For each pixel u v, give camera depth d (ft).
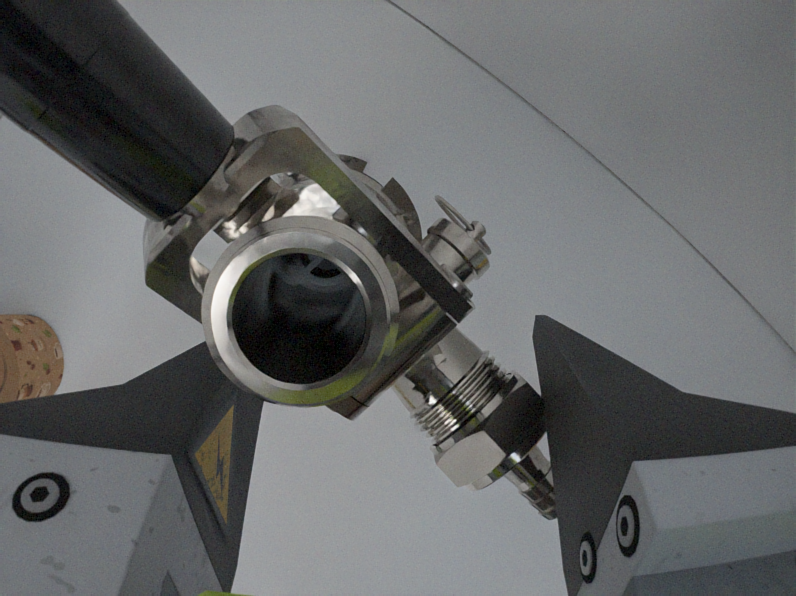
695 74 0.561
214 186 0.242
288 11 1.045
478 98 1.029
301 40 1.045
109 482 0.214
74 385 1.094
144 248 0.267
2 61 0.171
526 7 0.711
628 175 0.973
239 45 1.052
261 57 1.050
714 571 0.210
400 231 0.296
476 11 0.829
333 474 1.066
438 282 0.324
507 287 1.037
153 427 0.254
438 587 1.062
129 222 1.076
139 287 1.078
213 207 0.248
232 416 0.316
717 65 0.514
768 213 0.683
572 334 0.383
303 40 1.045
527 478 0.398
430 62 1.032
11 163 1.090
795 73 0.425
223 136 0.238
